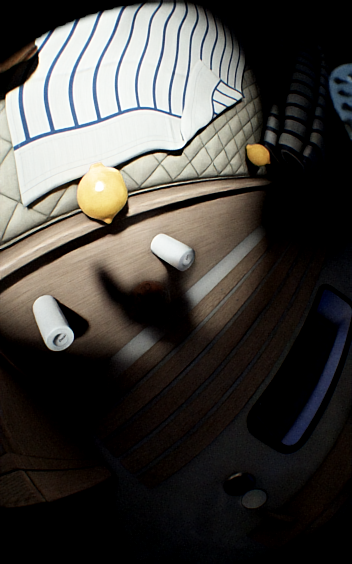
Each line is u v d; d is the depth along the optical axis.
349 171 0.852
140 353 0.467
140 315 0.383
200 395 0.384
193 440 0.317
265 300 0.524
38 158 0.125
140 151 0.211
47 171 0.143
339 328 0.515
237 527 0.130
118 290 0.359
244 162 0.413
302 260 0.612
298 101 0.226
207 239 0.502
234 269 0.607
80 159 0.163
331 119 0.296
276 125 0.324
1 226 0.137
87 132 0.146
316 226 0.751
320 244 0.665
